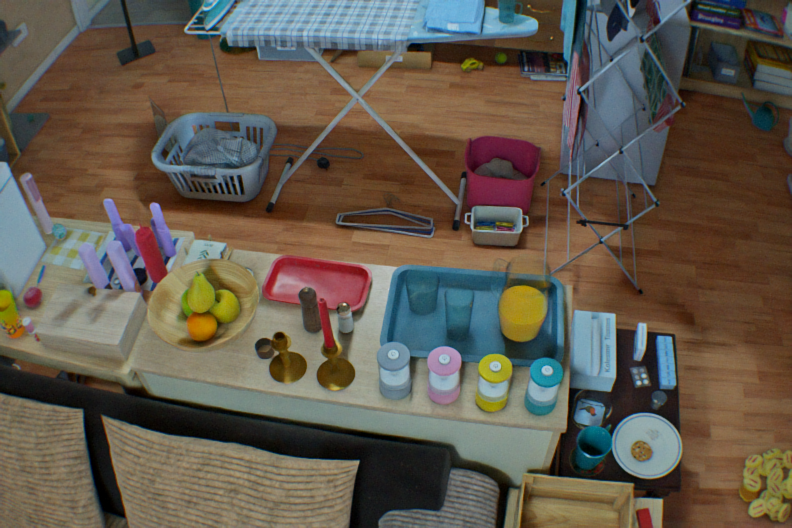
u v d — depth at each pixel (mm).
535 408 1523
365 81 3791
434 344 1678
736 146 3361
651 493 1876
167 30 4338
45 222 2006
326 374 1620
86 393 1669
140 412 1632
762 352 2524
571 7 2110
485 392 1520
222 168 2956
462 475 1579
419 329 1709
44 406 1516
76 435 1503
